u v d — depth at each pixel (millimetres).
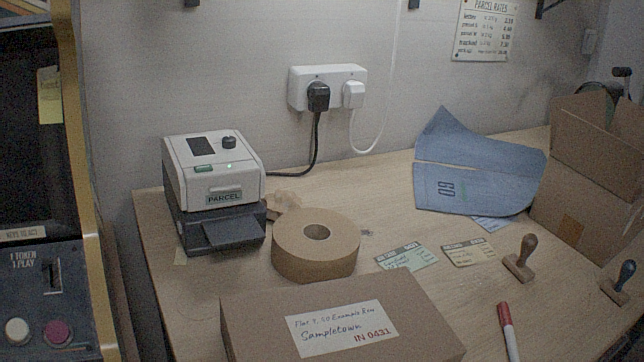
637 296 544
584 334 491
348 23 836
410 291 507
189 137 693
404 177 883
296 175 860
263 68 808
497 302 566
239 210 636
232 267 622
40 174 417
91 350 349
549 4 1041
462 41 962
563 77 1192
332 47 844
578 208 660
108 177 775
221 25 745
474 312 551
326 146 935
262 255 651
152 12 690
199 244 622
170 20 707
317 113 815
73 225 440
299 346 428
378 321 463
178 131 794
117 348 356
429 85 978
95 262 414
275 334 442
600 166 608
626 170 560
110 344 356
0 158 396
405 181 869
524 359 467
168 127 783
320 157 924
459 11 926
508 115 1141
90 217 434
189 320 524
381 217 755
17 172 406
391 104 957
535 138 1108
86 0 639
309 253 588
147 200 755
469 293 586
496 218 758
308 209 682
